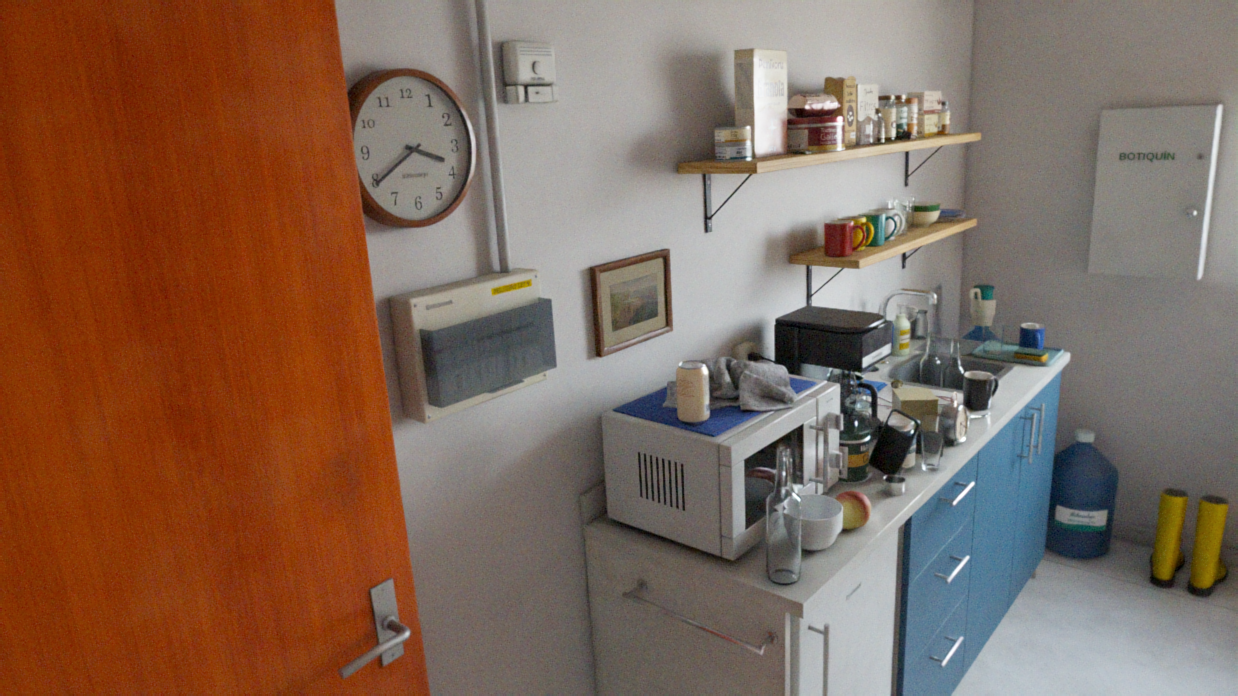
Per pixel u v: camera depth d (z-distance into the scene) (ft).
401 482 4.829
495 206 5.002
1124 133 9.534
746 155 6.165
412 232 4.657
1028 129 10.645
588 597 6.284
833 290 8.696
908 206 9.118
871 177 9.034
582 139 5.581
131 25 3.009
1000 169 10.988
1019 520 8.959
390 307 4.590
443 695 5.296
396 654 4.352
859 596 5.900
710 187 6.740
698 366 5.389
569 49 5.379
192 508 3.419
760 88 6.372
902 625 6.624
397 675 4.392
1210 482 10.220
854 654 5.983
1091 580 10.149
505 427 5.399
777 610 5.086
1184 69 9.397
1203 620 9.216
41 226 2.868
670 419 5.611
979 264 11.467
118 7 2.967
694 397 5.396
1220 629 9.037
